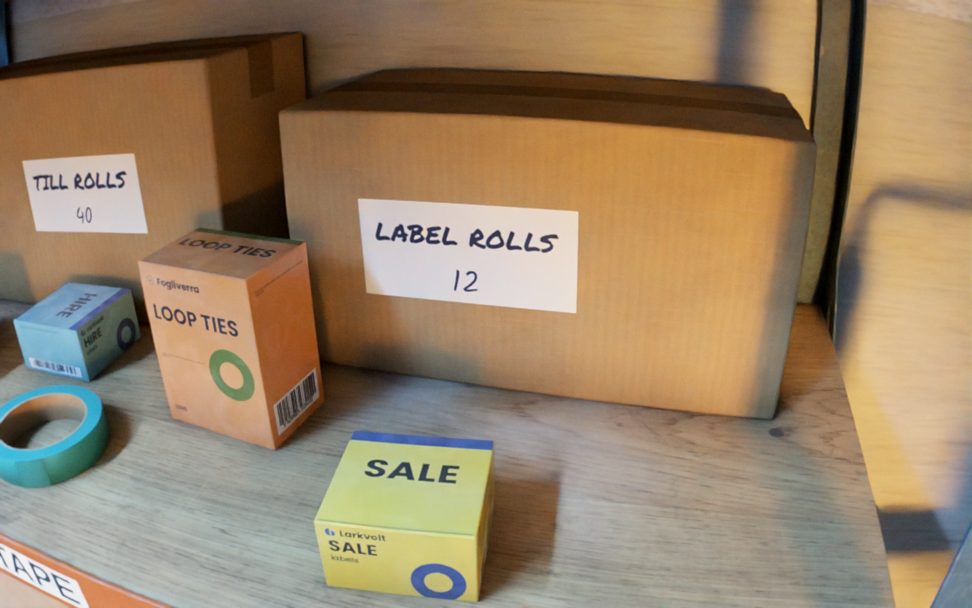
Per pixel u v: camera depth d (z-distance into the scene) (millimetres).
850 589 371
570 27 682
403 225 547
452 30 711
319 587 392
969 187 633
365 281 576
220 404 511
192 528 430
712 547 416
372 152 531
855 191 671
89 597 389
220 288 466
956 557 230
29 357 591
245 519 441
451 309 565
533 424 540
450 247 544
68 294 627
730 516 440
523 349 562
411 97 565
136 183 621
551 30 688
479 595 389
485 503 401
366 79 656
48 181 646
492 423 542
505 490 473
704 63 663
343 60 750
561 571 405
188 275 473
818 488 457
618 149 483
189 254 496
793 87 649
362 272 573
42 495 444
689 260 500
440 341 579
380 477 408
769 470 479
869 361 734
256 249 502
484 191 520
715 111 524
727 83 665
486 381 582
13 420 498
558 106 527
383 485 401
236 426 514
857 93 594
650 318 525
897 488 784
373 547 375
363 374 605
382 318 585
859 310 716
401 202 540
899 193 658
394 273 565
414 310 574
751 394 527
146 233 640
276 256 489
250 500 459
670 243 499
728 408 536
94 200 640
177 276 477
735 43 648
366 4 720
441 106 529
